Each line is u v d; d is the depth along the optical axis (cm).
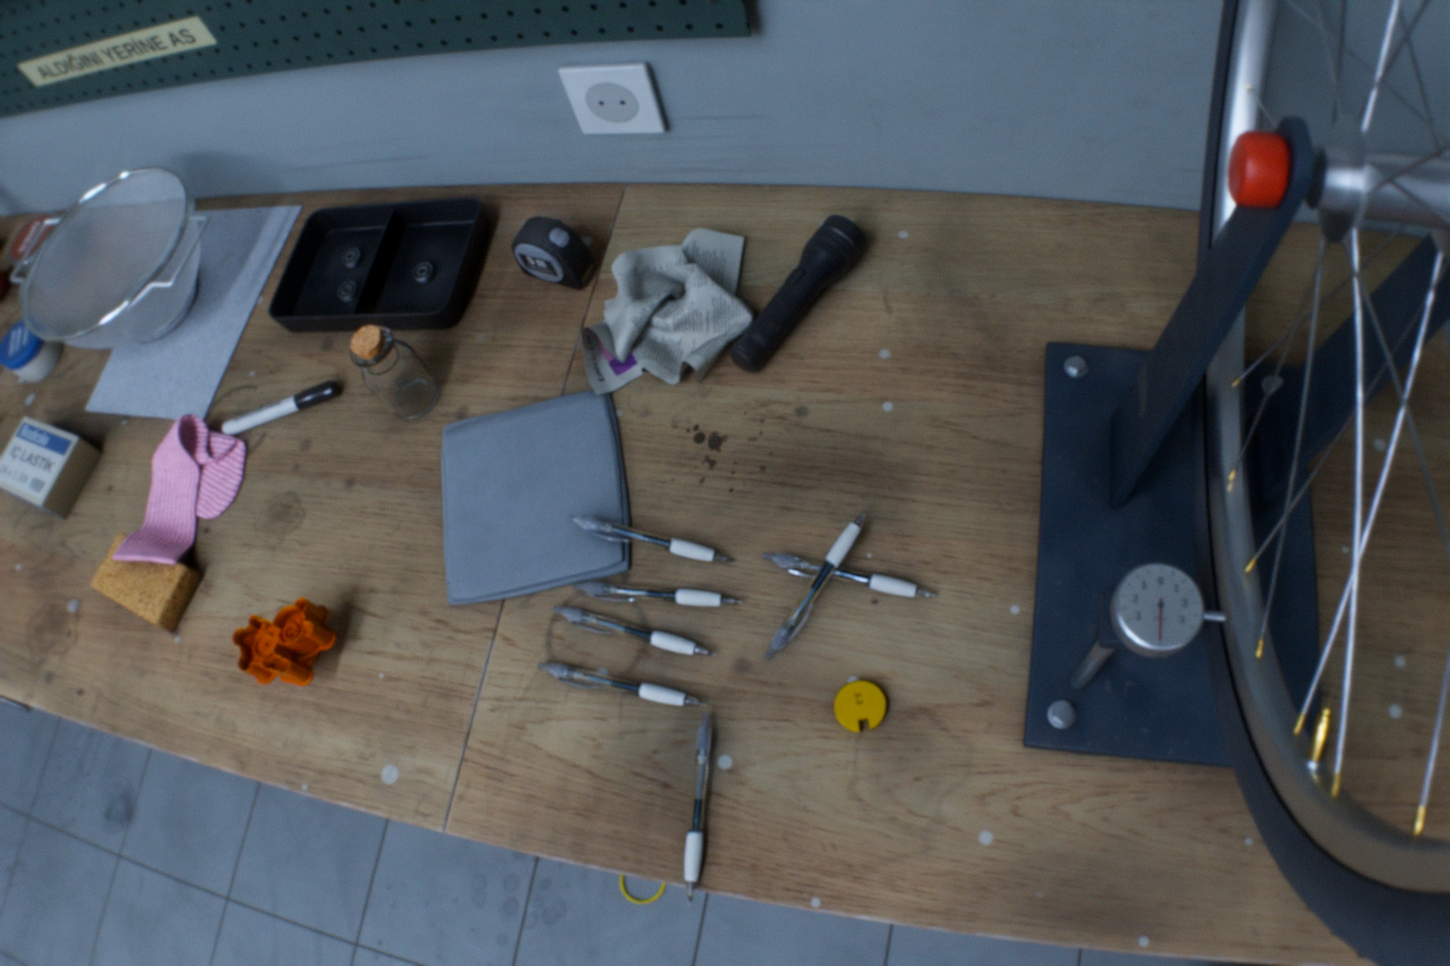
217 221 105.7
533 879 151.3
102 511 89.9
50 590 87.0
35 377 100.6
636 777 68.5
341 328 92.2
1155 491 69.0
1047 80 72.1
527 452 81.1
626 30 73.6
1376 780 57.5
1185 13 62.7
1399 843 27.1
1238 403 56.7
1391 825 29.9
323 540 82.8
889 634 69.6
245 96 91.0
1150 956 127.9
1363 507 66.0
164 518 87.1
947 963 133.8
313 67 82.7
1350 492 66.8
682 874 64.8
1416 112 34.9
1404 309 40.9
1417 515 64.8
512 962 145.6
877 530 73.4
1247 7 50.7
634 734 70.0
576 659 73.4
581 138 90.1
